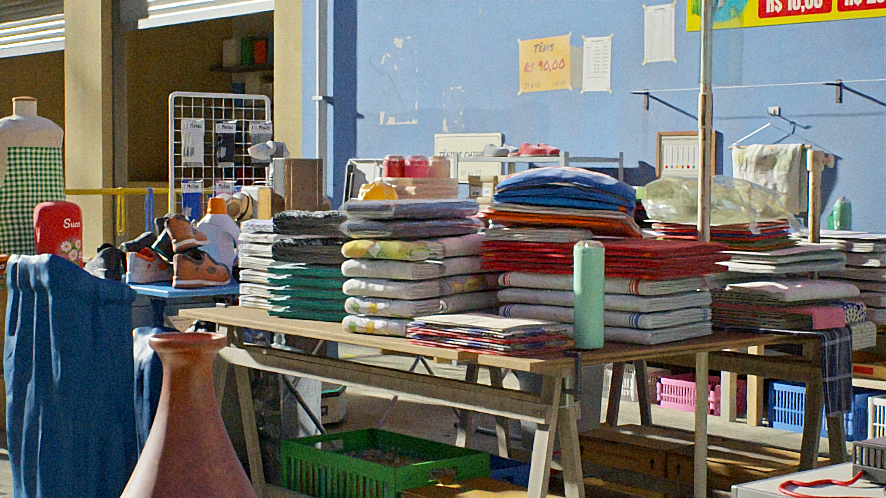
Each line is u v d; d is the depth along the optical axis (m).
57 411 4.626
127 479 4.715
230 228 5.425
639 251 3.517
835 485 1.981
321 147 10.215
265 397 4.716
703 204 3.840
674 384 7.097
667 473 4.730
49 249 6.426
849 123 7.044
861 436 6.282
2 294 6.428
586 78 8.361
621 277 3.578
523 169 8.780
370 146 9.915
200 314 4.276
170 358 1.017
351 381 3.866
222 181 7.588
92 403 4.603
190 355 1.014
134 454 4.727
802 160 7.246
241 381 4.442
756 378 6.629
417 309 3.692
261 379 4.692
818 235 4.196
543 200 3.689
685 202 4.277
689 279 3.696
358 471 4.248
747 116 7.504
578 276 3.417
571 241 3.661
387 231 3.699
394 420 6.744
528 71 8.722
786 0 7.296
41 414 4.657
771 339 3.753
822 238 4.273
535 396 3.466
